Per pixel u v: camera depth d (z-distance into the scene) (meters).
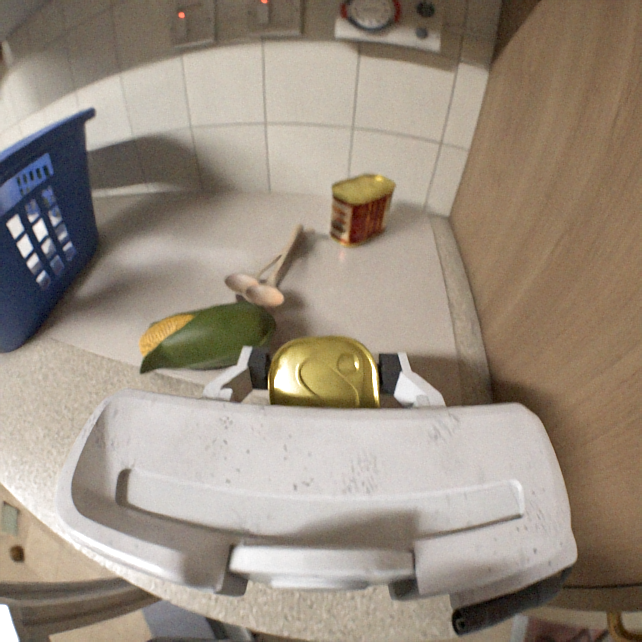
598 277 0.139
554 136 0.174
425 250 0.421
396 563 0.055
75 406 0.239
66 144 0.252
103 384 0.261
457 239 0.446
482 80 0.296
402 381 0.140
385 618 0.140
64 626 0.097
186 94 0.379
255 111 0.404
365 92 0.358
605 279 0.132
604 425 0.114
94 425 0.087
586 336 0.148
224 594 0.064
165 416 0.100
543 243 0.210
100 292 0.345
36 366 0.262
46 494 0.170
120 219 0.479
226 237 0.425
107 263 0.387
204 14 0.254
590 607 0.053
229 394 0.122
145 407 0.102
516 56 0.200
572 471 0.130
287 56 0.325
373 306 0.343
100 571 0.624
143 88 0.363
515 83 0.220
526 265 0.239
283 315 0.329
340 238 0.406
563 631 0.391
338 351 0.149
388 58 0.308
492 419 0.102
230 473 0.084
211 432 0.096
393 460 0.090
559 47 0.122
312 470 0.087
